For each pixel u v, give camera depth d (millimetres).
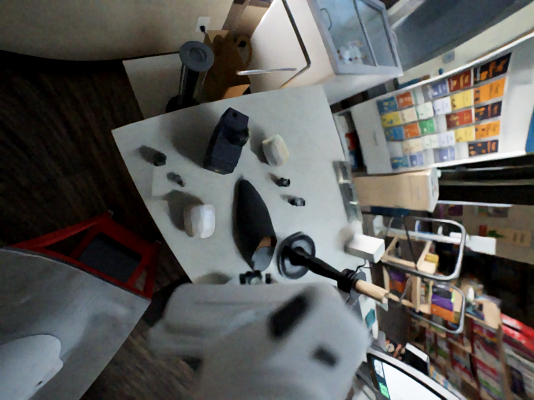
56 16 609
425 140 1400
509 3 999
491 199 1287
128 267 771
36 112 757
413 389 459
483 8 1045
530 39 928
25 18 604
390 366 484
